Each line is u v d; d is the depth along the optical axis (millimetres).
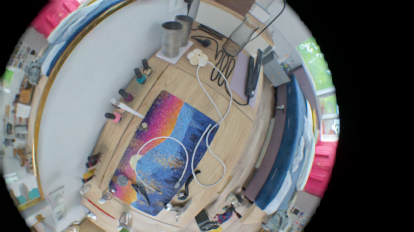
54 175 126
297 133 468
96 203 287
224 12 195
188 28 206
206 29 315
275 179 555
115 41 149
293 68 485
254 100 304
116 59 194
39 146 78
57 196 120
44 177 87
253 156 1052
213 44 315
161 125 299
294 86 538
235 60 313
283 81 722
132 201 288
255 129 1066
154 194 291
